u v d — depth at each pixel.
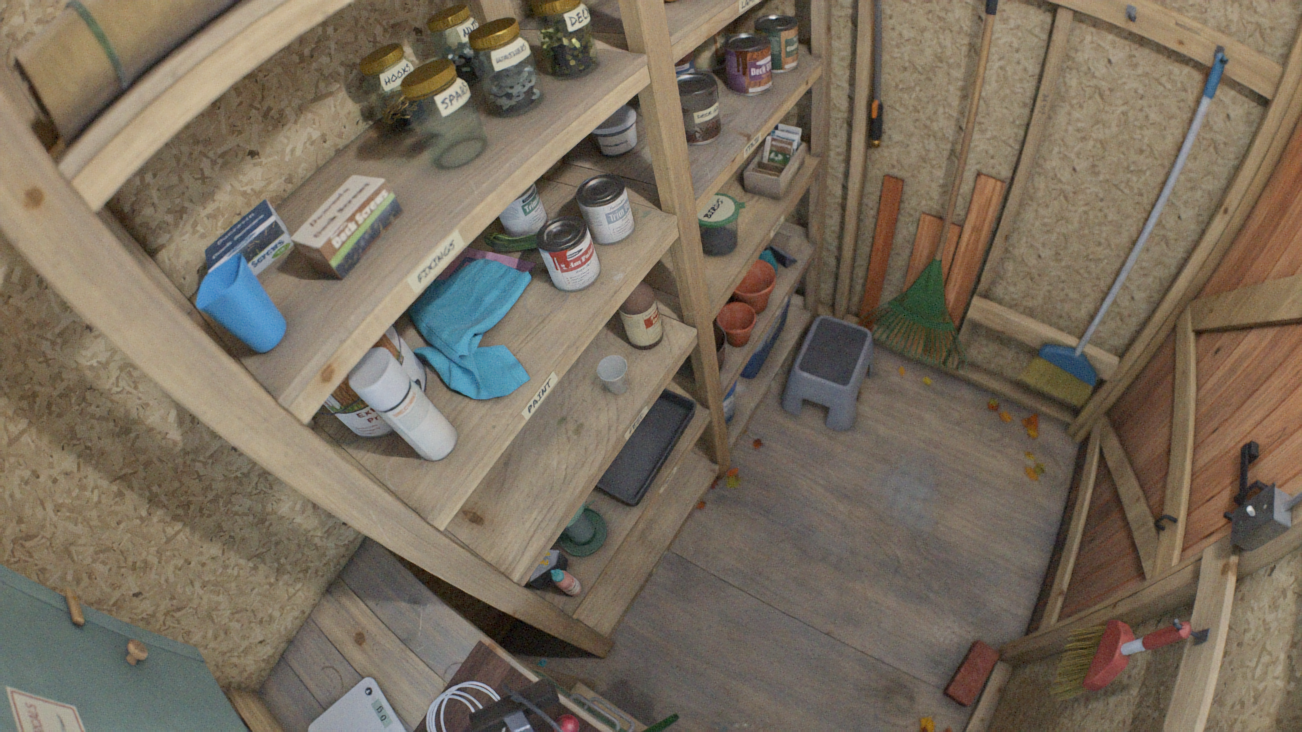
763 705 1.573
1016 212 1.406
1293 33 0.535
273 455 0.505
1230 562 0.546
